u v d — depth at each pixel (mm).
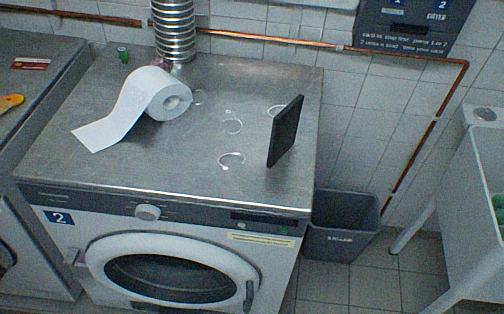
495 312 1797
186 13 1118
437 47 1142
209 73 1218
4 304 1542
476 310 1796
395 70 1338
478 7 1149
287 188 953
